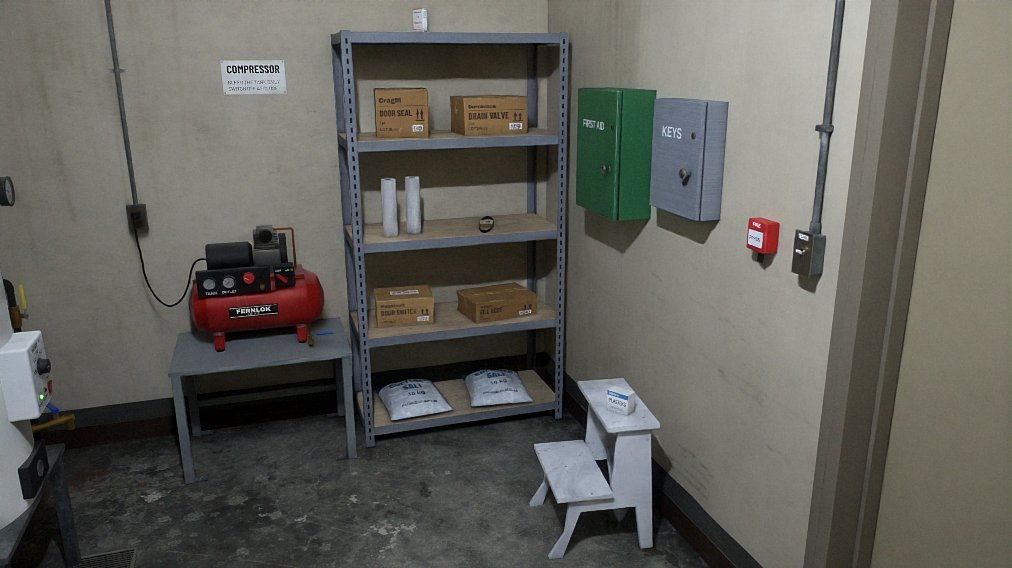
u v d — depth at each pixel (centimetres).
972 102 165.9
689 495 274.2
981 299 168.1
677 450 279.8
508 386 370.1
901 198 179.8
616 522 290.5
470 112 330.6
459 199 373.1
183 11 315.8
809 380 206.3
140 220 327.3
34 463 222.5
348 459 337.6
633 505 269.1
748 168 223.7
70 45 306.8
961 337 173.9
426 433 360.9
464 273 384.1
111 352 342.5
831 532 202.1
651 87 274.1
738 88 224.9
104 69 312.6
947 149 173.0
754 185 221.7
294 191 348.3
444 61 353.5
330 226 357.5
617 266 314.3
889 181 177.4
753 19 215.3
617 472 264.2
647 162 276.9
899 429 193.9
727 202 235.4
